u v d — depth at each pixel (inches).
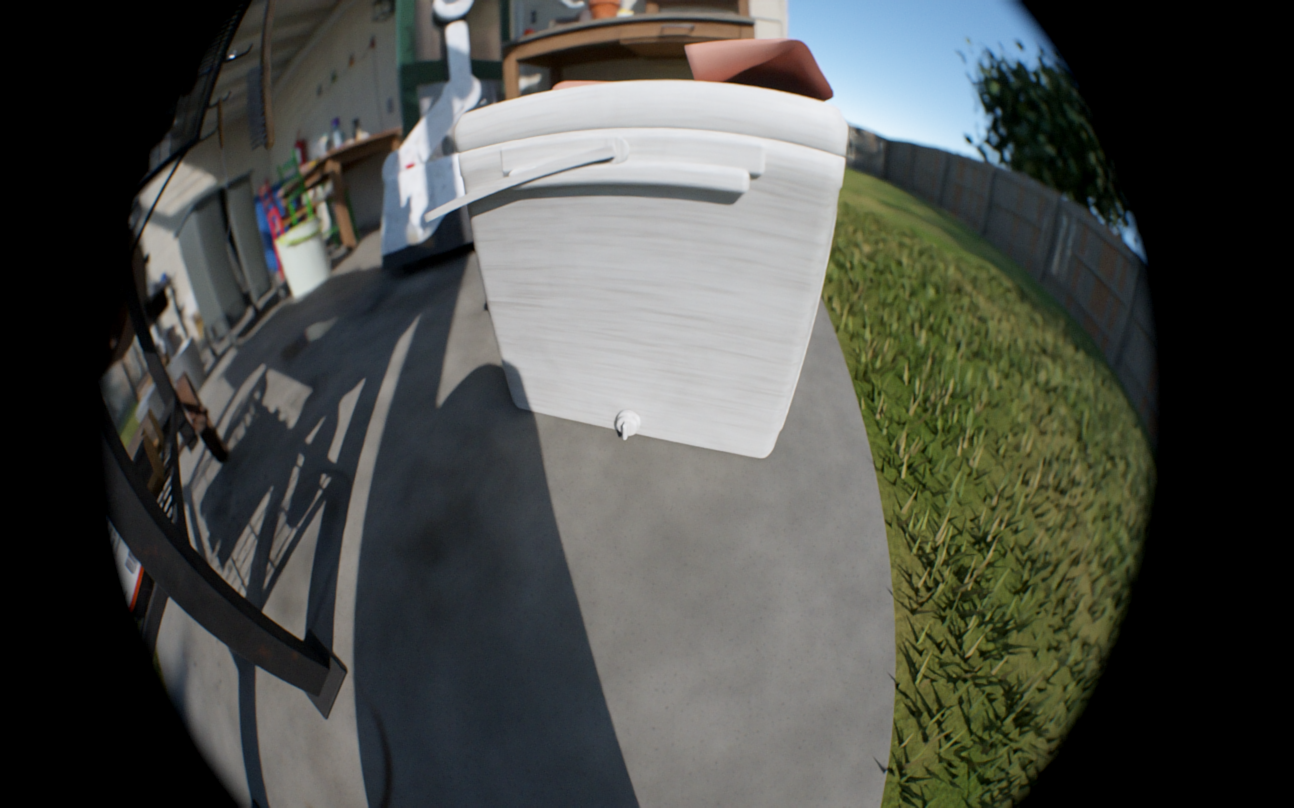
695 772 8.27
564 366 18.70
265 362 31.18
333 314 38.41
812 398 22.38
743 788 7.48
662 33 37.81
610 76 59.93
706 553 15.14
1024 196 98.74
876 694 8.95
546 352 18.46
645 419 19.35
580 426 21.15
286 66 47.19
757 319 13.91
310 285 52.04
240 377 29.31
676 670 11.42
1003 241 141.71
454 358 26.99
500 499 17.43
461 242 43.43
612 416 19.96
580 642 12.36
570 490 17.88
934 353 26.82
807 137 8.84
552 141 11.21
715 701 10.34
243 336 42.85
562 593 13.92
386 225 38.13
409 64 35.74
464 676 10.80
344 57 54.63
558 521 16.56
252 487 16.03
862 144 362.02
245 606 5.61
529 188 12.54
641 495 17.59
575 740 9.36
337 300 42.58
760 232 11.68
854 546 14.42
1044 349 31.33
